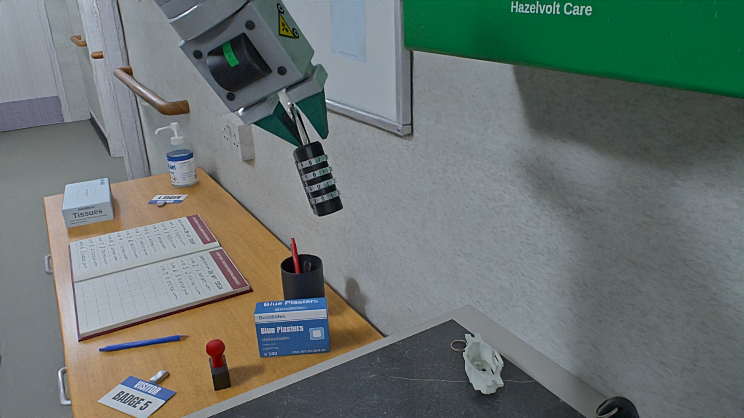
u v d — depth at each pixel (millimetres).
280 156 1206
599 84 481
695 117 415
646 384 509
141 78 2573
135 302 1015
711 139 408
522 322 641
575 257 549
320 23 878
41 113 5879
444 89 667
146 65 2382
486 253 669
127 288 1064
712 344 444
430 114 703
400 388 568
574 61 346
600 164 499
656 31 295
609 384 548
